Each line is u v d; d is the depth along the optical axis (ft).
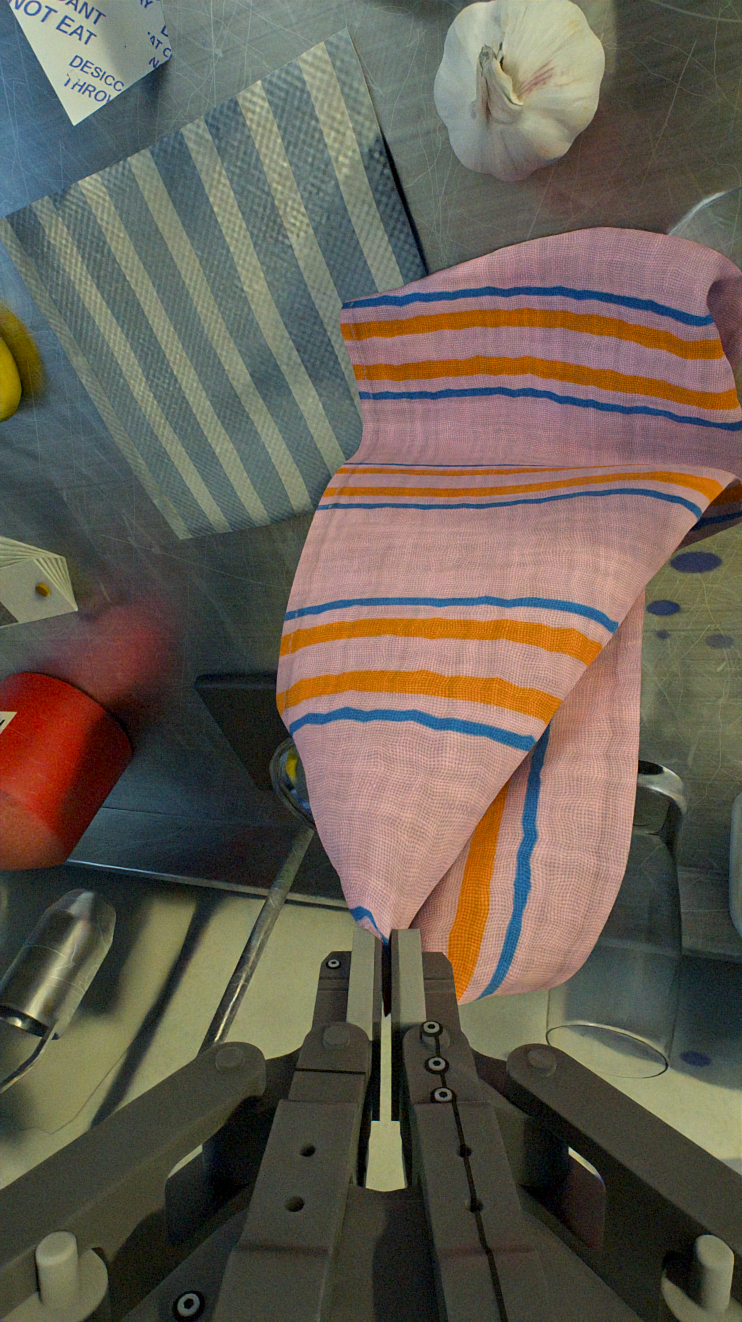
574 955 0.677
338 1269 0.332
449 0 0.833
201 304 1.162
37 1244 0.340
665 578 1.262
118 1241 0.376
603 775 0.722
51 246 1.171
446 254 1.017
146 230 1.106
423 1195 0.363
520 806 0.712
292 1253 0.311
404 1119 0.470
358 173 0.972
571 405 1.083
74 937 1.158
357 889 0.620
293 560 1.490
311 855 2.128
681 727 1.483
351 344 1.110
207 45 0.932
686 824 1.680
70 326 1.263
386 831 0.637
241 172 1.016
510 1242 0.323
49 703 1.996
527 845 0.683
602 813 0.705
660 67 0.818
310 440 1.274
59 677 2.045
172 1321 0.311
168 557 1.591
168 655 1.827
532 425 1.135
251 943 1.634
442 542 0.895
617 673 0.807
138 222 1.102
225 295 1.139
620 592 0.830
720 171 0.865
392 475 1.049
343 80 0.911
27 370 1.364
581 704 0.791
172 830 2.351
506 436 1.152
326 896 2.019
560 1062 0.452
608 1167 0.391
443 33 0.854
